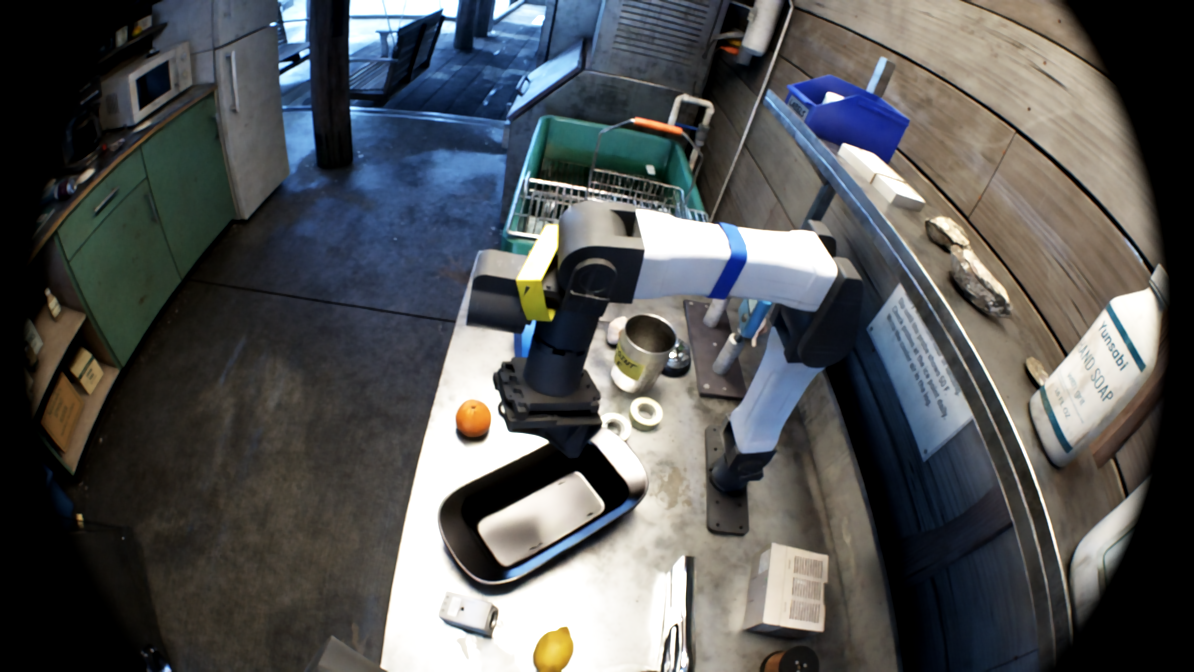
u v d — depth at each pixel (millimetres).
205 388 1458
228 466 1289
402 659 451
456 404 740
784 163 1270
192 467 1227
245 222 2185
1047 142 400
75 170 880
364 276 2087
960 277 374
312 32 2029
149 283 1419
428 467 652
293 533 1218
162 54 1155
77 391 1074
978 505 485
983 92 521
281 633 977
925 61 660
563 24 2332
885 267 805
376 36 5431
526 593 554
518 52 5479
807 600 546
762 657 531
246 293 1844
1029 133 435
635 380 800
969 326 343
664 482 716
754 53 1377
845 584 616
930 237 459
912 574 566
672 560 626
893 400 735
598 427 480
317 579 1143
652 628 548
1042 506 192
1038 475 228
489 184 2870
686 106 1889
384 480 1443
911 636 522
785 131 1273
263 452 1374
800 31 1177
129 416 1232
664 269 370
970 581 453
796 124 628
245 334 1690
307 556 1183
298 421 1500
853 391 858
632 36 1681
